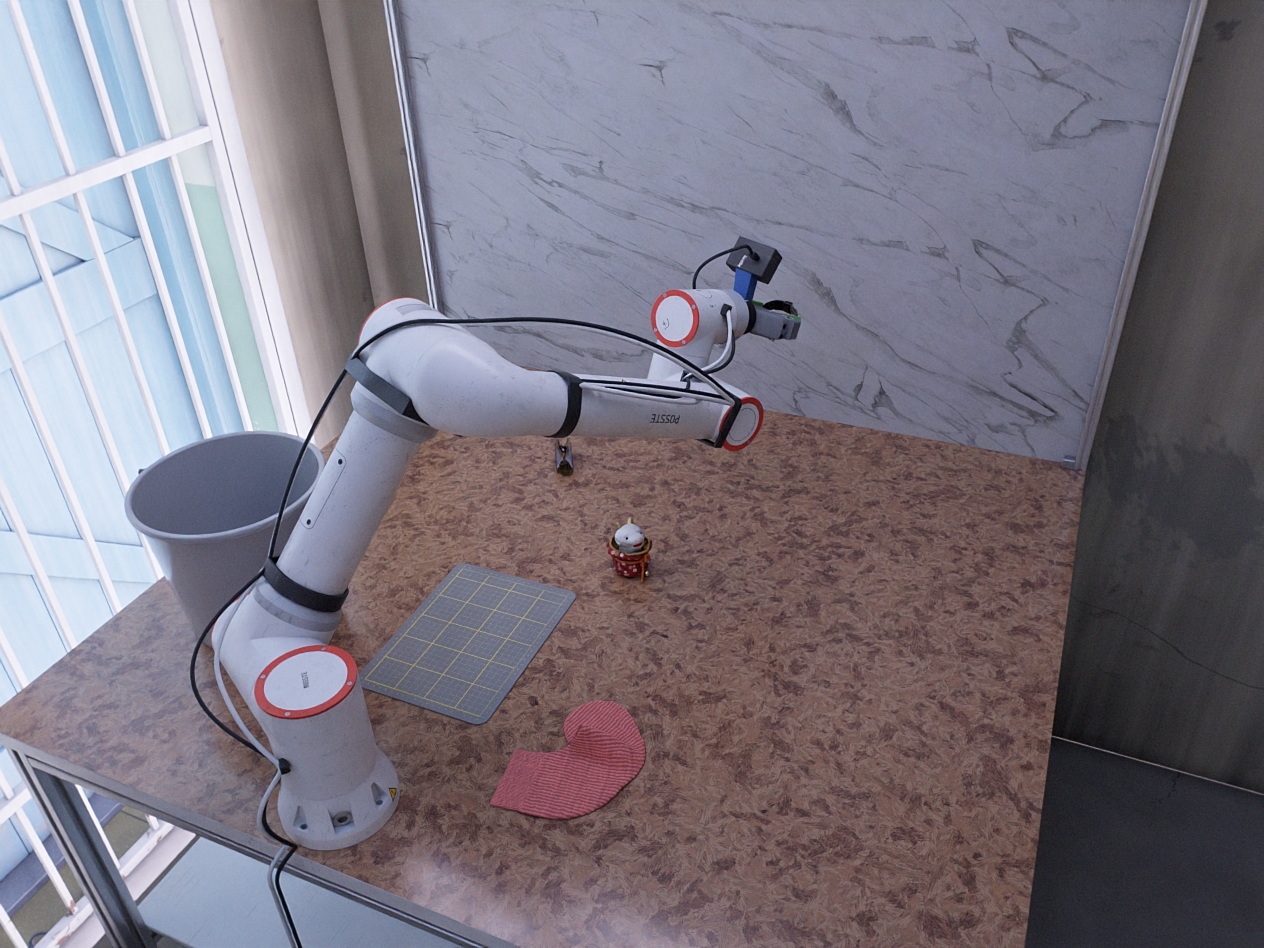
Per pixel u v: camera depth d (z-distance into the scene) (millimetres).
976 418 1890
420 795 1304
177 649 1551
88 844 1612
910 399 1924
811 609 1565
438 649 1523
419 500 1853
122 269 2045
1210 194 1620
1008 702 1392
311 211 2225
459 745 1370
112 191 2004
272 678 1189
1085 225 1638
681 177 1879
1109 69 1512
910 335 1858
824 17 1635
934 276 1782
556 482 1882
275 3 2013
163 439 1950
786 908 1152
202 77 1854
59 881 1941
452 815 1277
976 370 1841
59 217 1898
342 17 2111
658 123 1843
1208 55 1526
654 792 1293
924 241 1757
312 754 1172
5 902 2050
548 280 2121
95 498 2115
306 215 2213
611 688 1445
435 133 2047
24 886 2079
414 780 1325
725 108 1778
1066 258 1677
